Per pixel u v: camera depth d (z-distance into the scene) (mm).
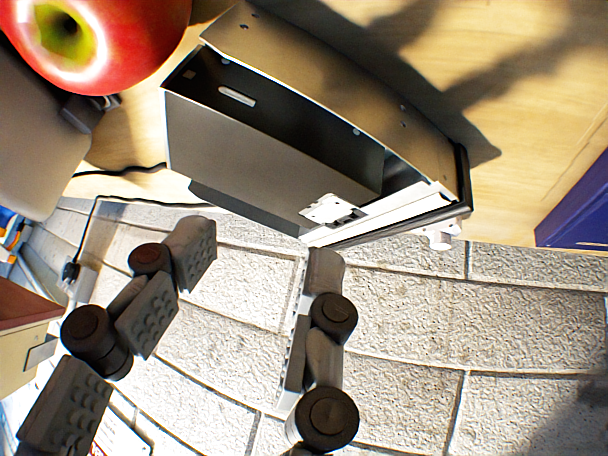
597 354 162
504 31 61
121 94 141
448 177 109
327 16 79
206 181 159
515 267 245
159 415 278
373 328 269
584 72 56
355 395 240
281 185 141
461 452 175
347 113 83
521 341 207
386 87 102
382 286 288
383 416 221
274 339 294
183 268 65
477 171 138
